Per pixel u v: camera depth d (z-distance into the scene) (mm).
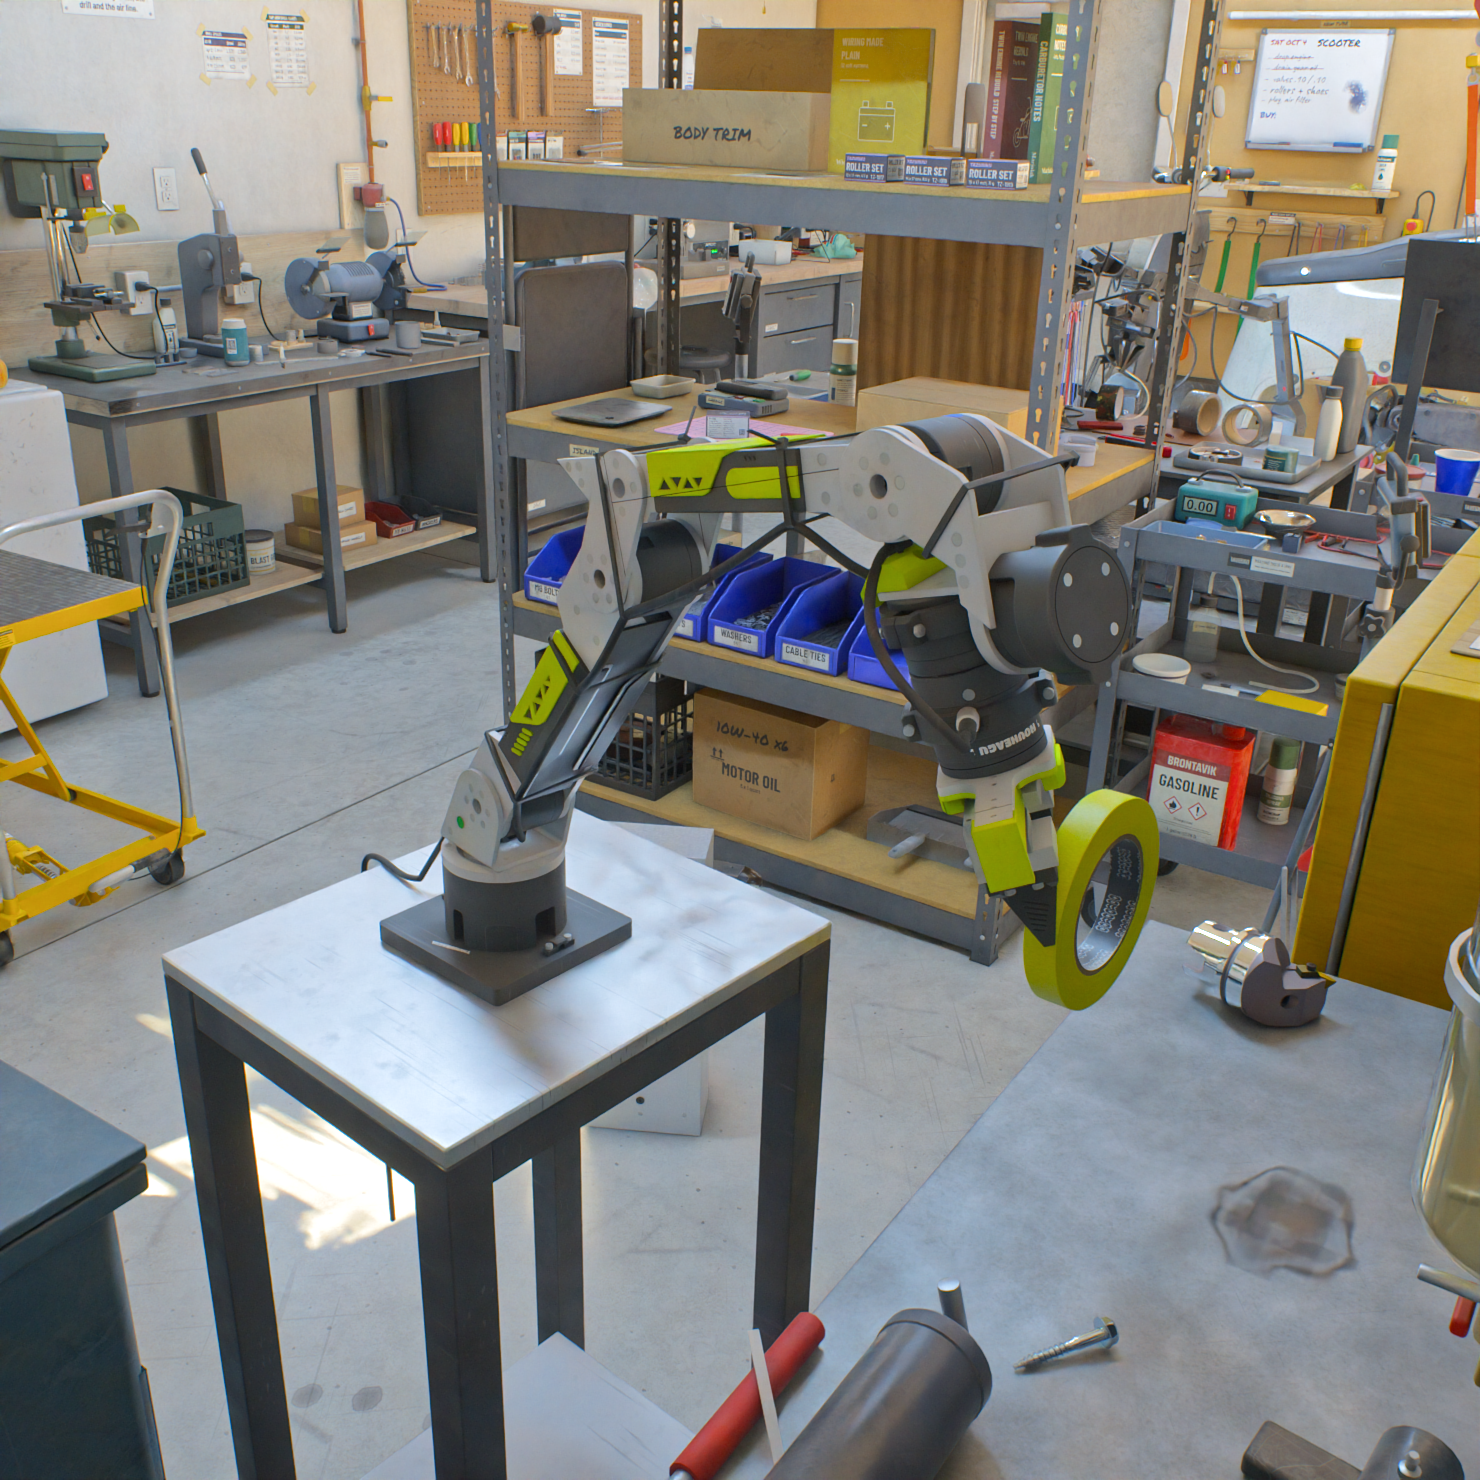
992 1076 2544
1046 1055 1067
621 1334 1991
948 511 687
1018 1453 750
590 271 3331
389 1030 1064
